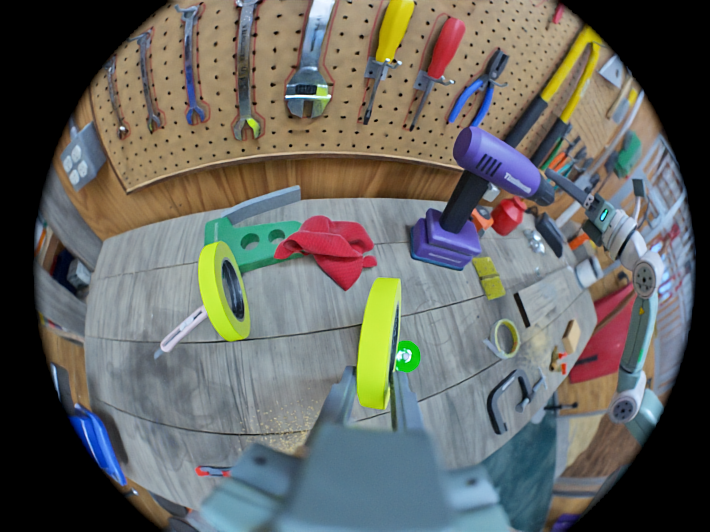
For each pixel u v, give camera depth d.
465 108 0.243
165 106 0.113
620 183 0.481
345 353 0.273
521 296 0.378
